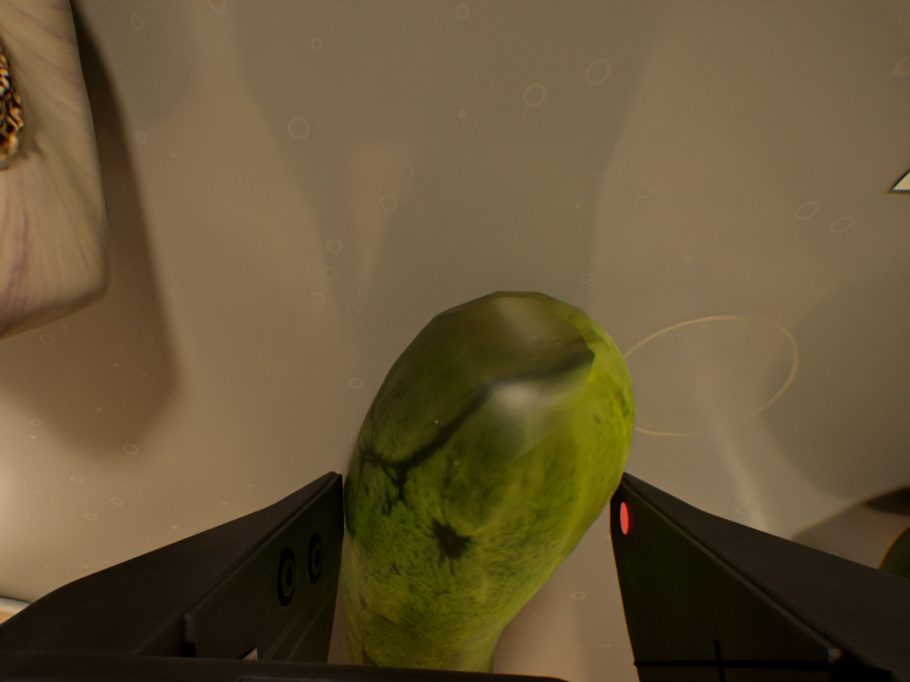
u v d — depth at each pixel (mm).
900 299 126
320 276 131
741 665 77
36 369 155
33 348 151
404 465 110
